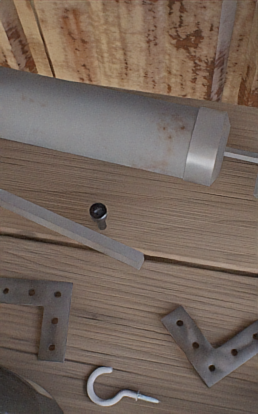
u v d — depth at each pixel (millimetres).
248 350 521
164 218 561
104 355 529
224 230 555
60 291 542
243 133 581
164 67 794
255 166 571
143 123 527
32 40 819
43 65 871
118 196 568
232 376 520
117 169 576
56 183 574
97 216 524
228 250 550
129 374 524
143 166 544
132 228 559
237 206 561
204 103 591
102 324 536
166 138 525
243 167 571
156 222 560
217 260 548
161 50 758
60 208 567
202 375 517
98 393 521
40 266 553
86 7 709
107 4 694
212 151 520
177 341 526
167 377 522
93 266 551
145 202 566
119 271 549
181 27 708
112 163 578
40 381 525
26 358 531
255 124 583
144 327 534
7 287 545
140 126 527
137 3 683
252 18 701
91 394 517
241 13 696
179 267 548
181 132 524
